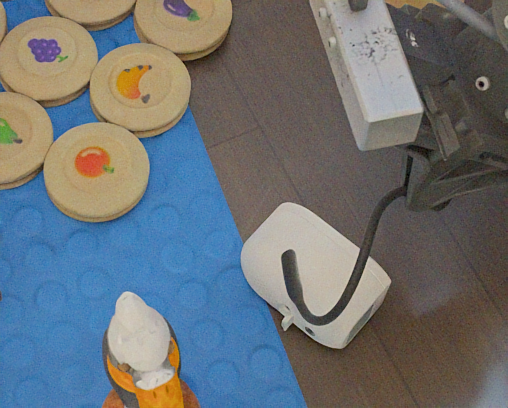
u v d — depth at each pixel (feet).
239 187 2.428
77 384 2.203
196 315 2.277
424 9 1.757
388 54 1.545
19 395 2.188
